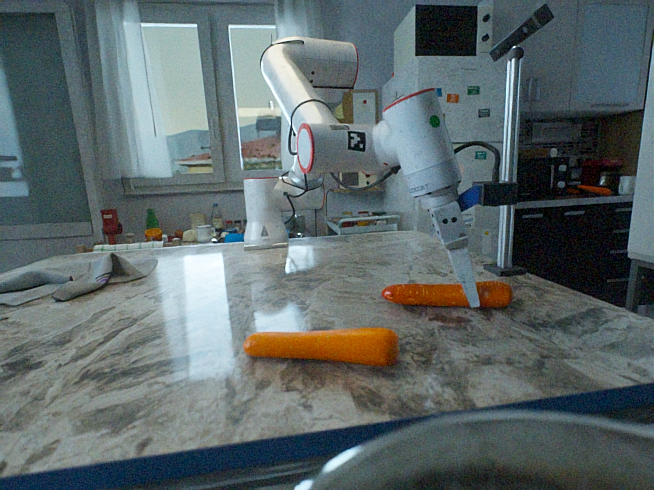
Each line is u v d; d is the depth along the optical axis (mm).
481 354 395
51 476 261
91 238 2098
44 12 1845
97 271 780
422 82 1779
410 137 467
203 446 276
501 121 1885
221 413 315
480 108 1853
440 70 1782
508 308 523
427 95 455
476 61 1802
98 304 628
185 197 2313
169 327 511
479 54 1885
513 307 526
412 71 1823
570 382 336
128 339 478
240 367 392
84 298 667
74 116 1951
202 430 294
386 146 514
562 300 544
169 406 328
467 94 1826
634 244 1438
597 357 378
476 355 394
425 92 454
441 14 1813
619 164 2482
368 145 536
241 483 298
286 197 1076
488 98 1849
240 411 317
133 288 717
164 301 628
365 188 685
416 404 315
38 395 356
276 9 2216
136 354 434
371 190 2312
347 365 385
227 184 2369
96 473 266
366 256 906
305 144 527
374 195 2515
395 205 2239
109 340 477
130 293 684
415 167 477
